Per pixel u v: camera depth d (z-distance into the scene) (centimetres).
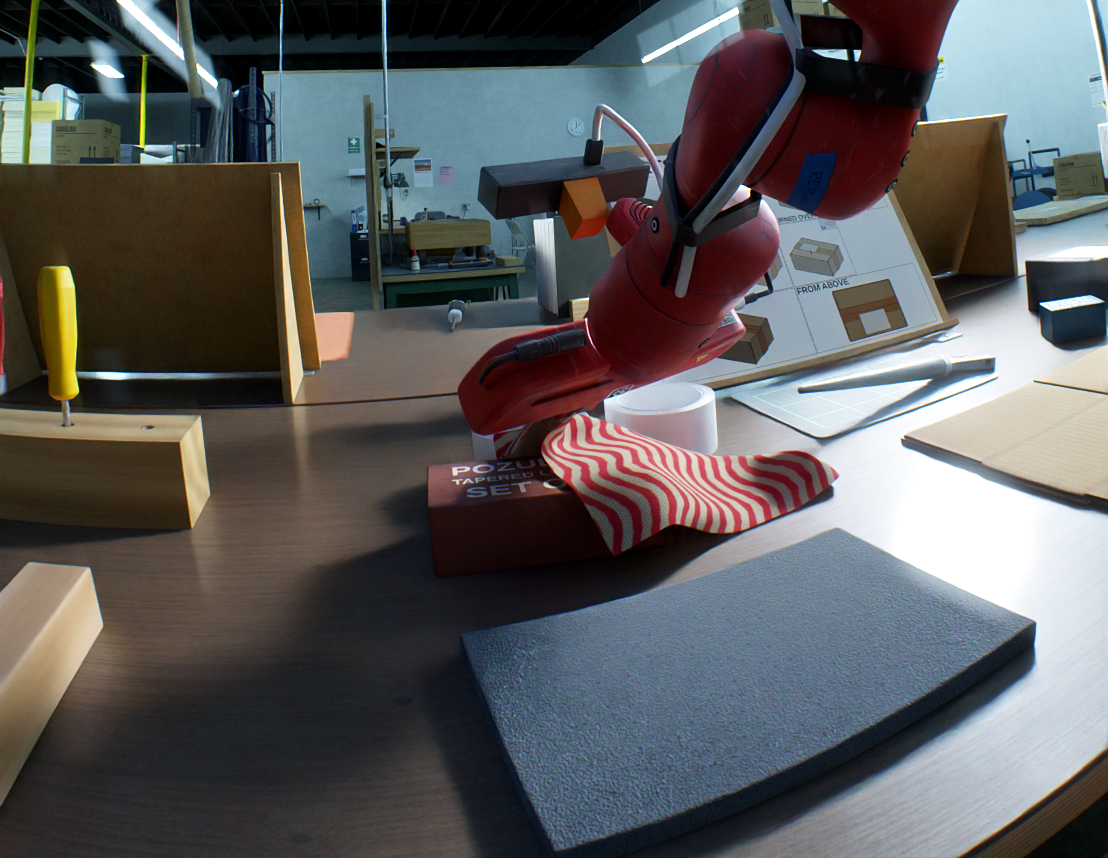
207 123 489.0
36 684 18.3
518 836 15.9
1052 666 19.4
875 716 19.0
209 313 84.2
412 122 1051.5
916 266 86.3
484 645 27.7
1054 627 22.0
